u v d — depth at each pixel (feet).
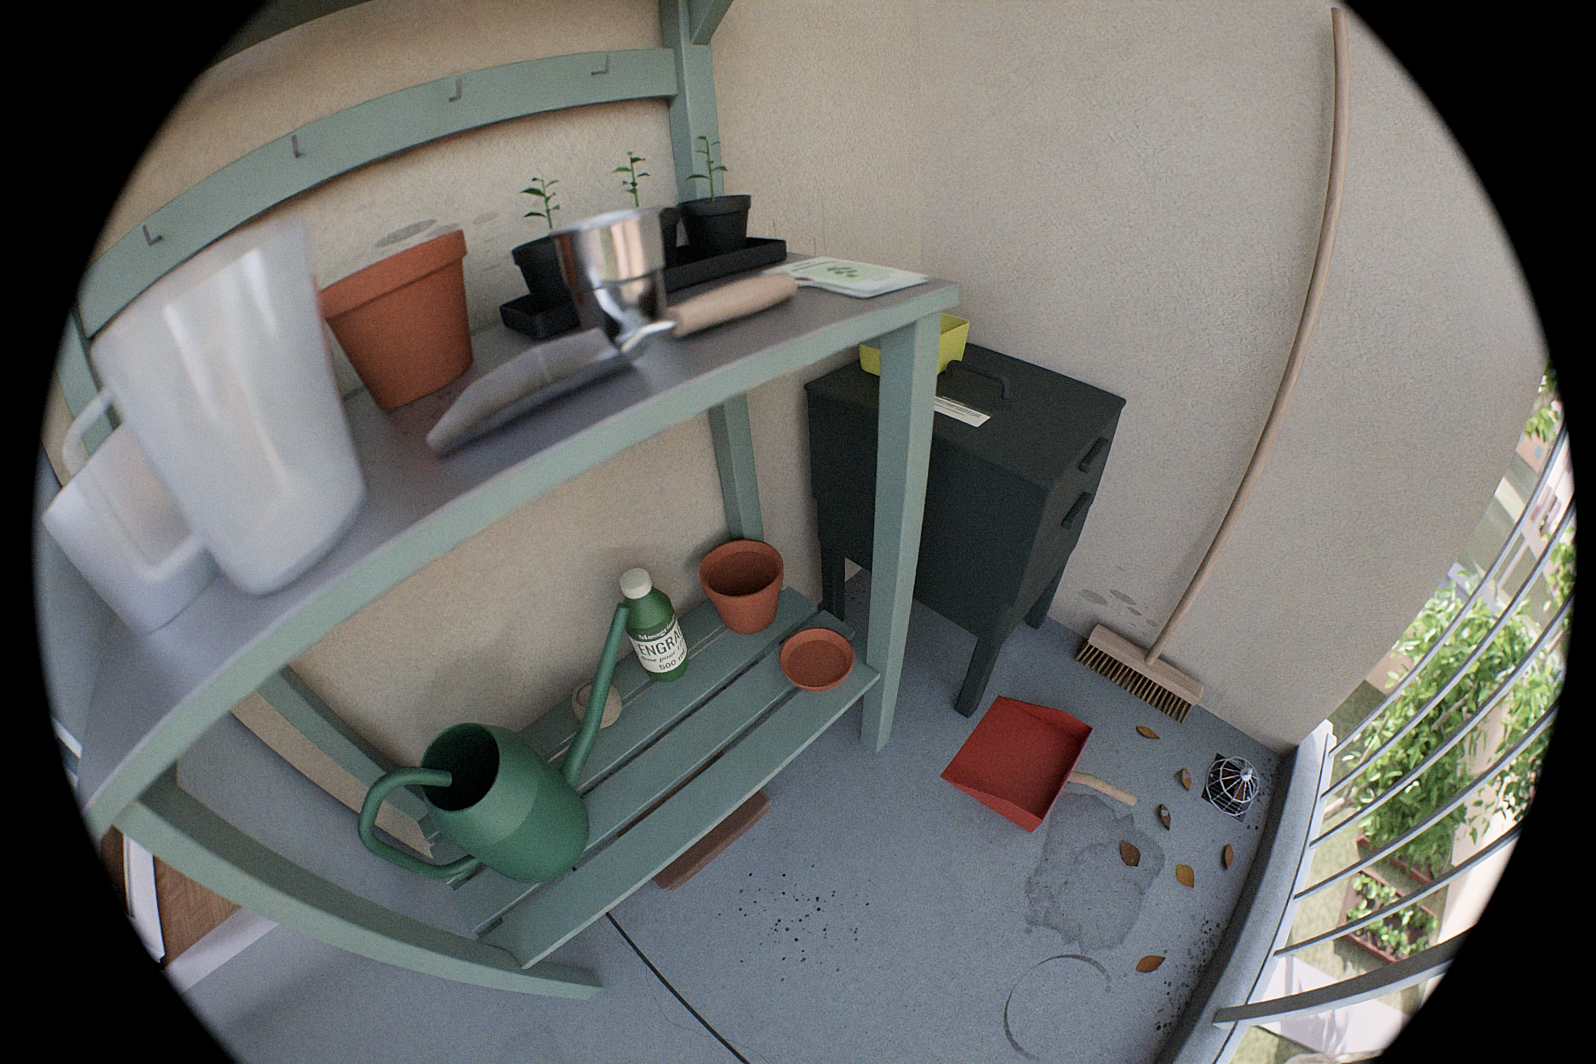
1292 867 1.822
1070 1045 1.594
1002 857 2.484
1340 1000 0.669
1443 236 0.710
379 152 0.850
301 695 1.284
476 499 0.694
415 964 0.952
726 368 0.932
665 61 1.269
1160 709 3.037
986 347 3.001
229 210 0.583
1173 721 2.951
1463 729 0.855
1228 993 1.422
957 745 3.049
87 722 0.270
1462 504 1.120
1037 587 2.660
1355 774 1.651
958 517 2.363
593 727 1.972
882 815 2.753
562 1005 1.879
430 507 0.661
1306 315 1.414
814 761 3.039
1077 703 3.172
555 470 0.778
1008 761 2.919
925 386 1.529
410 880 1.845
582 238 0.895
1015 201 2.320
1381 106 0.608
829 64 1.786
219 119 0.414
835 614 3.699
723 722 2.330
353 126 0.741
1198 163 1.516
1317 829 1.760
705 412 2.393
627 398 0.857
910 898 2.371
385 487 0.720
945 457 2.235
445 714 1.988
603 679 1.944
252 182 0.597
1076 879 2.310
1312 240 1.302
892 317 1.210
